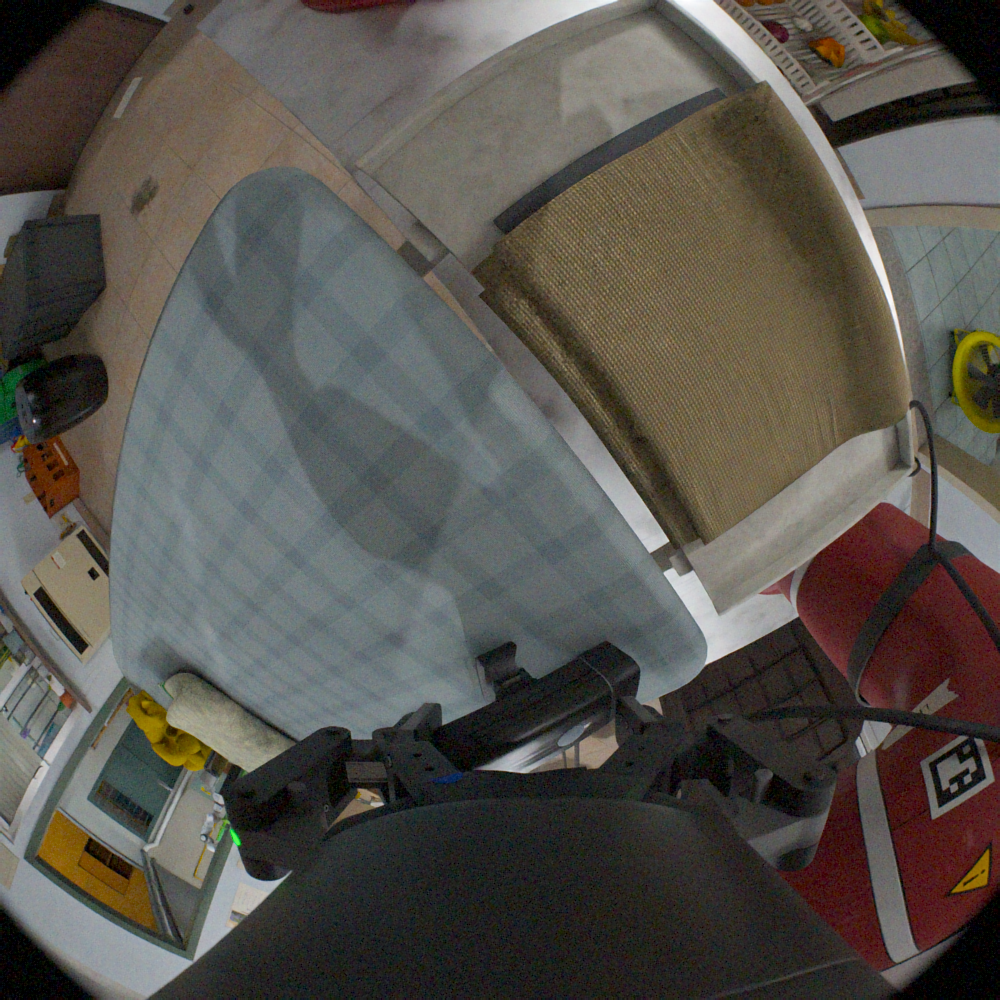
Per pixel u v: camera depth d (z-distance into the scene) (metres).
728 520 0.139
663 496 0.140
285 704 0.242
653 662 0.167
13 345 0.512
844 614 0.174
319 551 0.150
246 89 0.469
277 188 0.079
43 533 1.088
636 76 0.064
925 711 0.066
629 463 0.134
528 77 0.070
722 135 0.065
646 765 0.066
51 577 0.991
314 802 0.064
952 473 0.628
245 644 0.203
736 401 0.115
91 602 1.179
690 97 0.064
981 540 0.509
